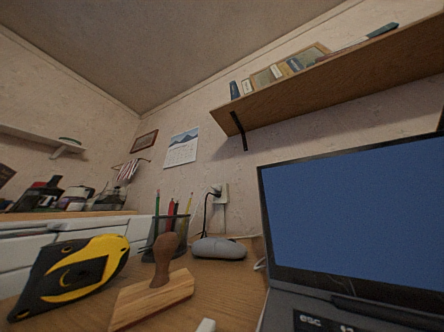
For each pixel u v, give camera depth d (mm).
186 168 668
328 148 397
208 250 190
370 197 121
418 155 130
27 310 96
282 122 527
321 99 427
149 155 935
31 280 101
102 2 667
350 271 92
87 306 105
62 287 106
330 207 129
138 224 285
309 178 166
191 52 893
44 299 101
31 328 87
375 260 91
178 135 864
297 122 494
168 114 1156
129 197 785
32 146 727
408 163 129
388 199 114
